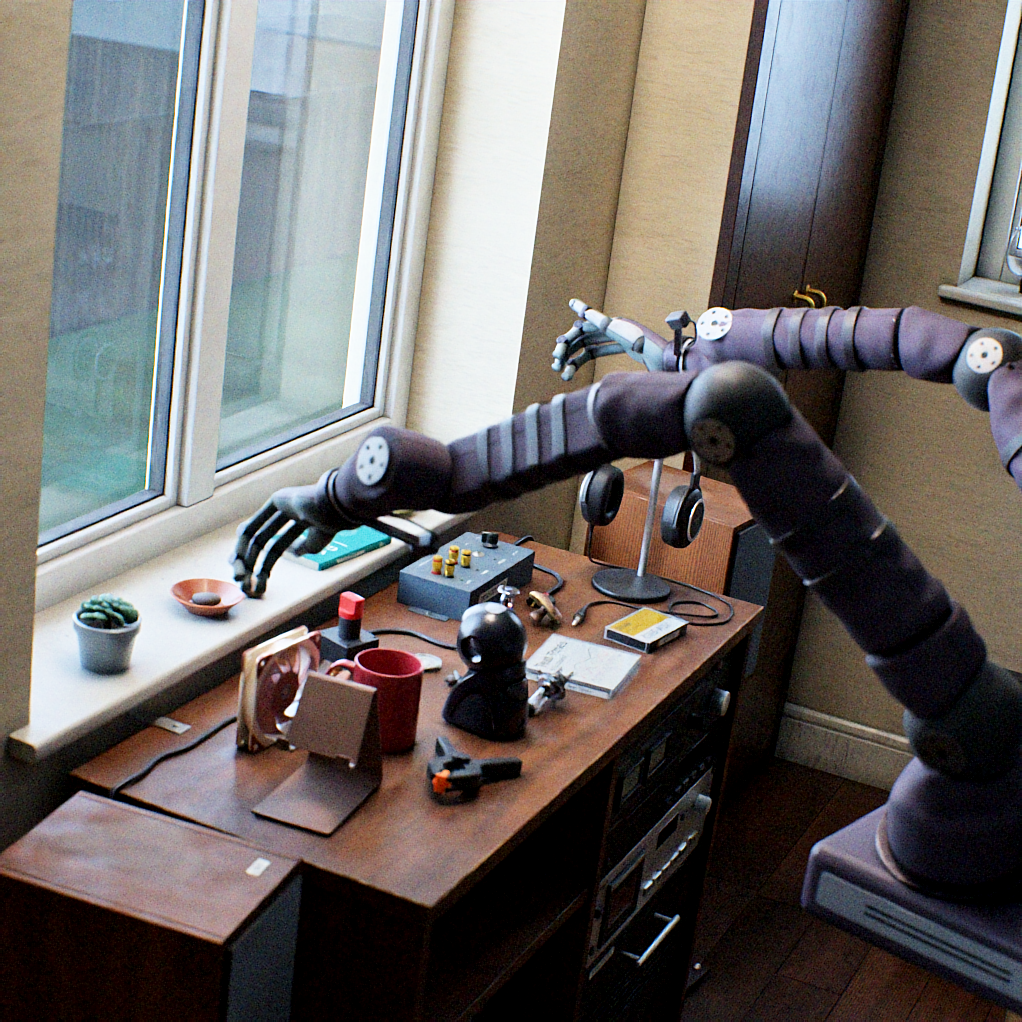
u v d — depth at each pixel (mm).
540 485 1956
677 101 3282
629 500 3213
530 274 3111
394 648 2639
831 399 4177
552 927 2465
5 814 2161
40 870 1898
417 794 2261
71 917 1870
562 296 3252
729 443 1778
